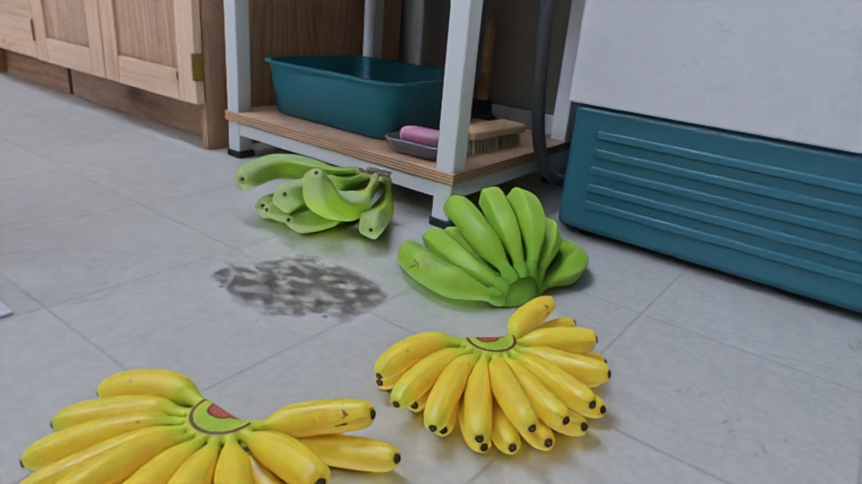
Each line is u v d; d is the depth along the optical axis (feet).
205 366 1.803
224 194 3.238
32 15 4.919
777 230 2.513
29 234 2.562
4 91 5.228
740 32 2.393
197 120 4.292
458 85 2.772
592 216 2.992
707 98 2.524
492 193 2.451
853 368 2.108
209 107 3.929
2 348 1.802
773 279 2.568
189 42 3.738
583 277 2.630
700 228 2.696
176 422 1.377
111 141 4.027
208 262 2.457
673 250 2.793
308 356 1.897
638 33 2.624
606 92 2.771
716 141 2.568
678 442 1.663
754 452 1.650
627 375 1.948
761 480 1.551
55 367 1.739
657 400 1.836
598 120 2.854
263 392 1.713
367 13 4.525
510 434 1.524
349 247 2.719
